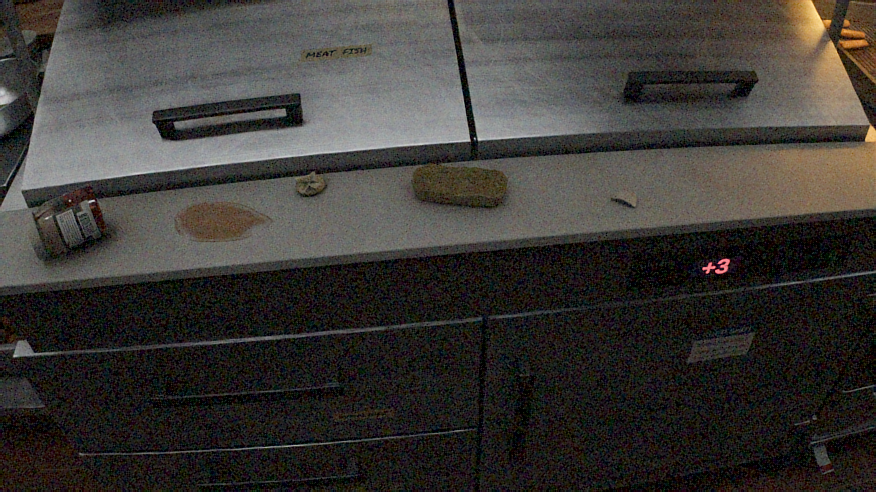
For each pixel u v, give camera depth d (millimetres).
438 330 1074
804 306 1159
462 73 1125
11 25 983
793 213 960
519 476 1413
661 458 1450
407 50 1098
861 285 1145
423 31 1115
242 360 1070
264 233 937
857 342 1315
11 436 1752
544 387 1208
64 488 1648
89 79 1064
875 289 1160
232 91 1057
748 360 1244
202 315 1003
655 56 1116
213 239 930
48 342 1004
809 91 1109
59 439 1757
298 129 1031
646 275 1053
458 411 1225
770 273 1090
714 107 1080
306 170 1031
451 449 1308
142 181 1003
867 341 1300
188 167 1001
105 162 1000
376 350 1089
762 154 1062
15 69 1256
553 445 1345
